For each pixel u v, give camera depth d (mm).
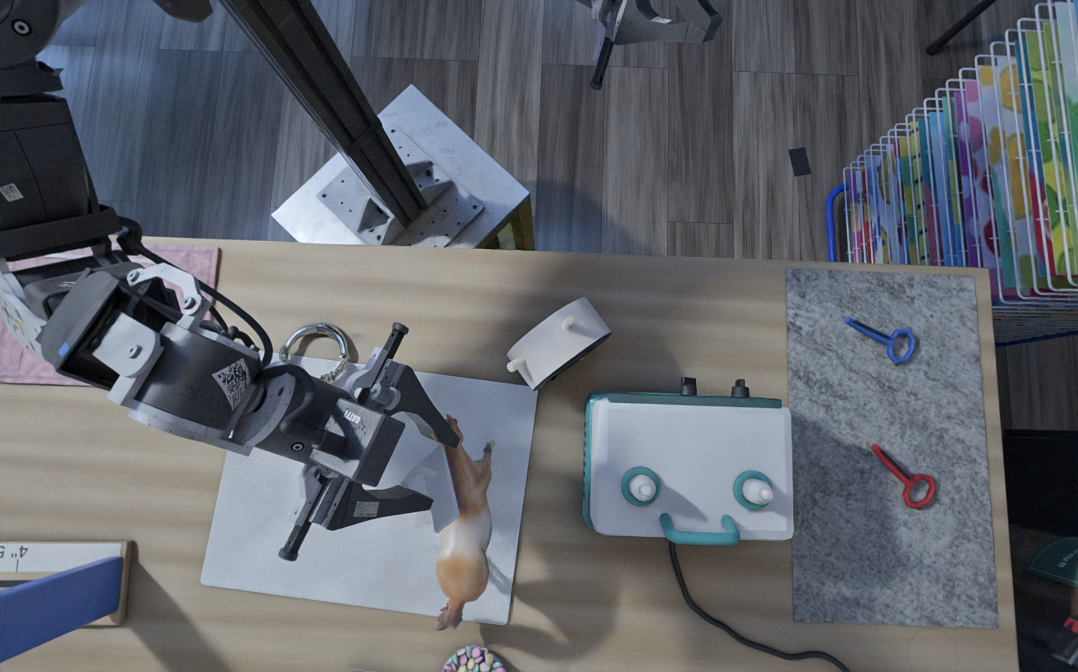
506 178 1074
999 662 653
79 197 425
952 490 679
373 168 839
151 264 704
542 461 680
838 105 1611
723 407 576
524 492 675
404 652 648
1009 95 918
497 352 698
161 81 1601
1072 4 821
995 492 680
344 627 651
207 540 663
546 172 1574
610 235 1551
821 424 688
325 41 584
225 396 331
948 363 700
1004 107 914
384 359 426
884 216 1253
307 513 394
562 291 710
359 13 1637
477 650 632
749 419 572
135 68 1606
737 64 1626
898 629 657
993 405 695
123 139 1575
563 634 653
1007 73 923
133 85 1598
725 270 715
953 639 656
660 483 563
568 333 591
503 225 1096
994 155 939
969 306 711
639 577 662
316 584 654
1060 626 772
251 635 649
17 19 348
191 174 1563
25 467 673
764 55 1631
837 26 1646
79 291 365
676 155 1585
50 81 388
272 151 1575
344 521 406
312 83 625
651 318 706
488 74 1614
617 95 1609
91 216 434
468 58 1620
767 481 558
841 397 693
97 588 609
